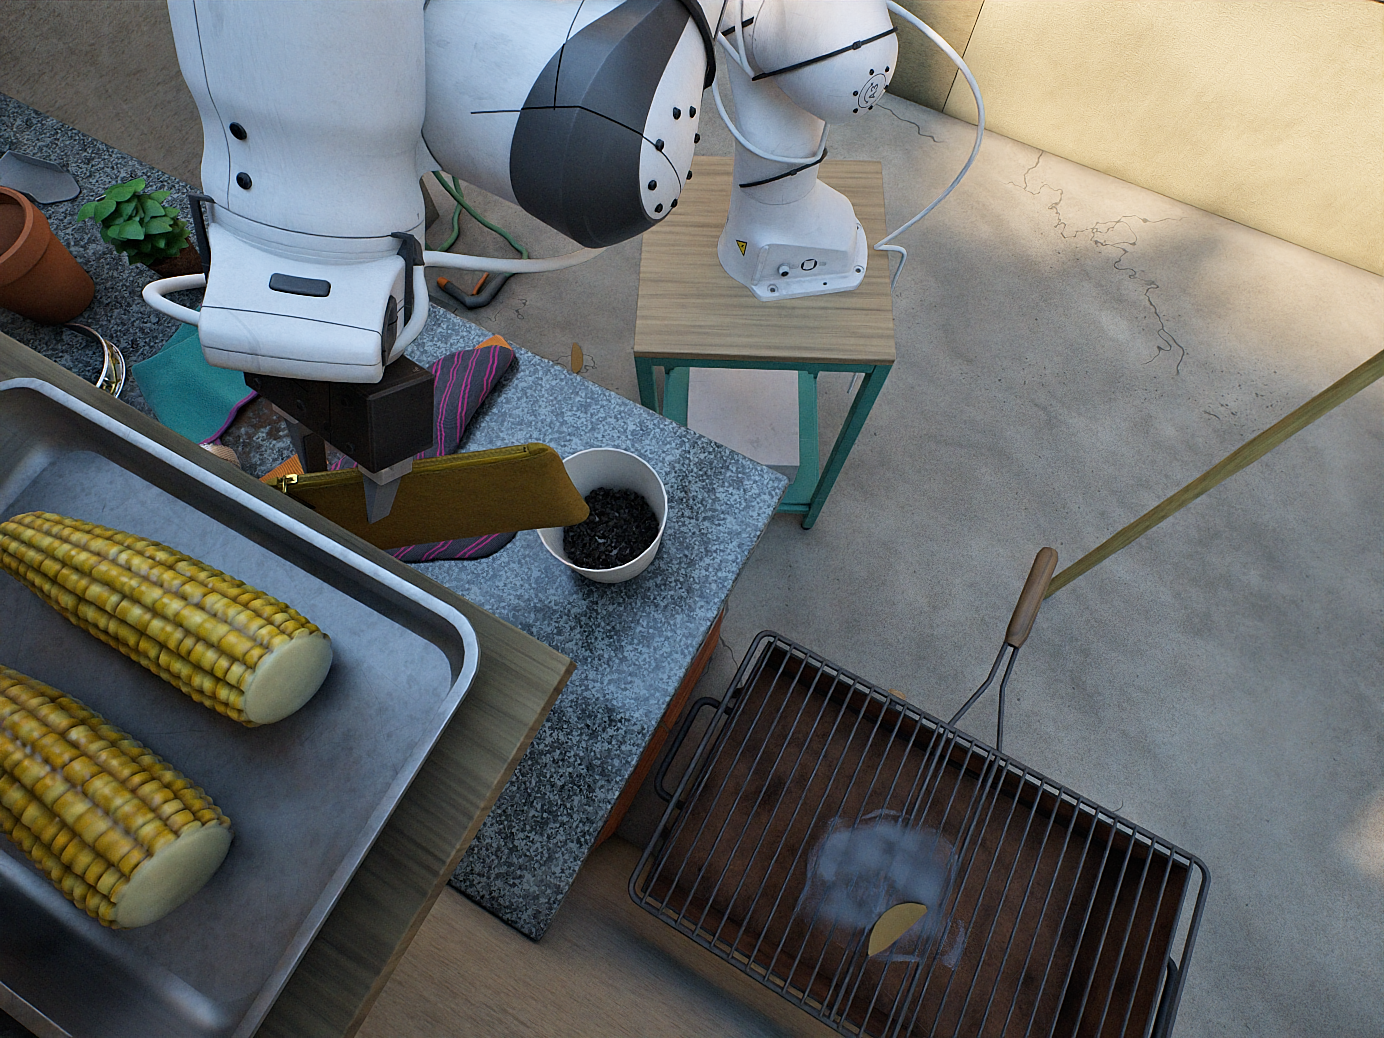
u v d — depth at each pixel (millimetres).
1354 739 1464
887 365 958
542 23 277
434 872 272
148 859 232
